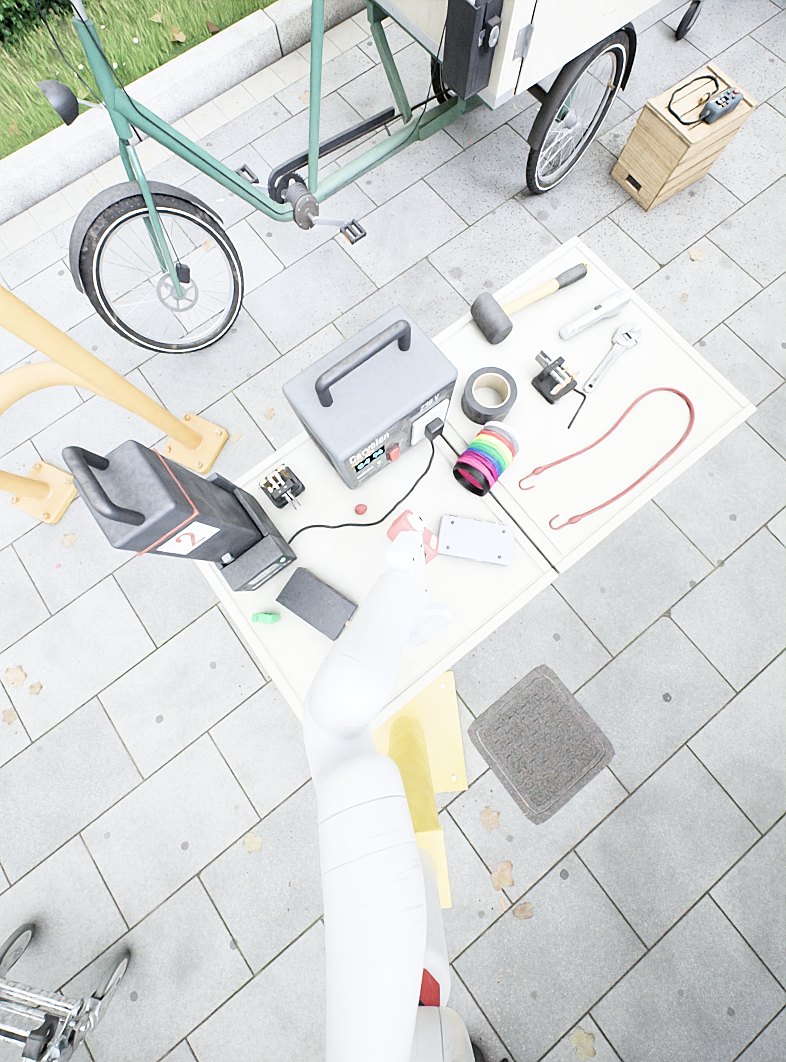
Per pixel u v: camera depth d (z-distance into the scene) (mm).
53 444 1558
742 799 1261
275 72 1916
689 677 1337
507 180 1761
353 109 1864
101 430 1565
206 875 1253
